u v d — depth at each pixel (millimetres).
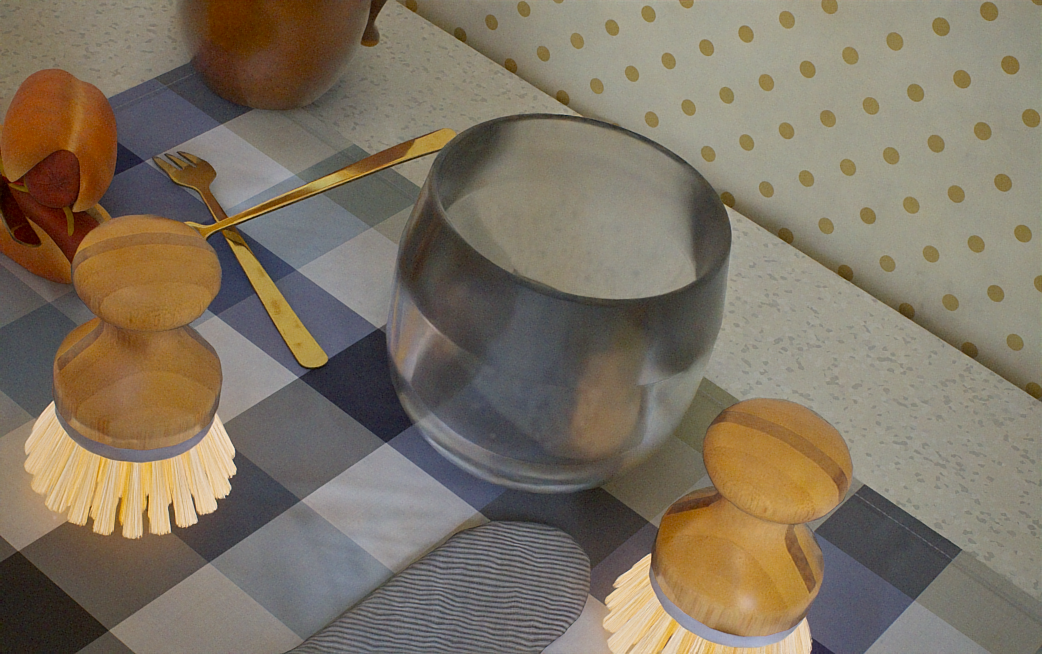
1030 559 776
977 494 800
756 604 648
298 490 729
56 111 769
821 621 728
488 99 956
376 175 890
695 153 967
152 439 667
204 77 901
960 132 862
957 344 912
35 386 745
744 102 933
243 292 810
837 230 930
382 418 768
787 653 681
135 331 651
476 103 952
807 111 912
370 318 812
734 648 672
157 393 663
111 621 665
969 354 910
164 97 906
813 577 661
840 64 888
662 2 940
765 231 915
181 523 695
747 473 623
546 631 695
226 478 709
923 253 903
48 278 777
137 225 654
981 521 788
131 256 641
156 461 679
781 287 884
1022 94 834
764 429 633
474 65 977
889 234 911
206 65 890
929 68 858
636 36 959
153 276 637
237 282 814
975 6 830
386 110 933
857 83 887
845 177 914
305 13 863
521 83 973
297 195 825
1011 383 862
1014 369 897
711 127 953
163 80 916
